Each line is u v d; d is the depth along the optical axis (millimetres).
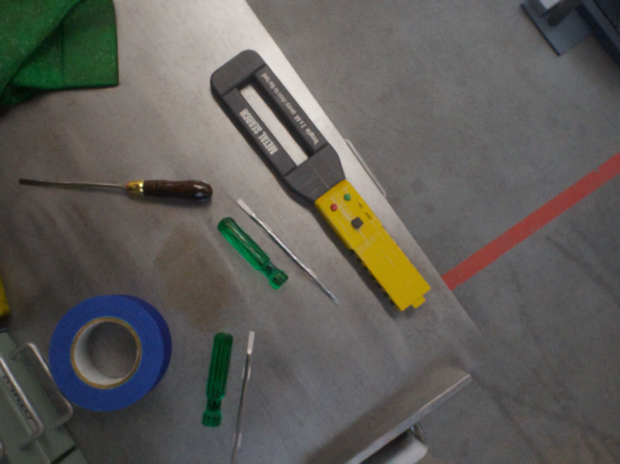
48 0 716
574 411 1542
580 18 1656
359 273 722
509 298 1575
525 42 1659
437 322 716
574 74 1650
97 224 727
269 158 719
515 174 1615
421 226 1596
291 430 700
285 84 750
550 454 1529
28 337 710
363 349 711
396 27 1662
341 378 707
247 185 734
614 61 1651
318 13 1665
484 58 1653
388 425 680
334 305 717
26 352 708
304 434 699
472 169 1616
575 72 1650
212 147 739
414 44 1656
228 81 729
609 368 1556
